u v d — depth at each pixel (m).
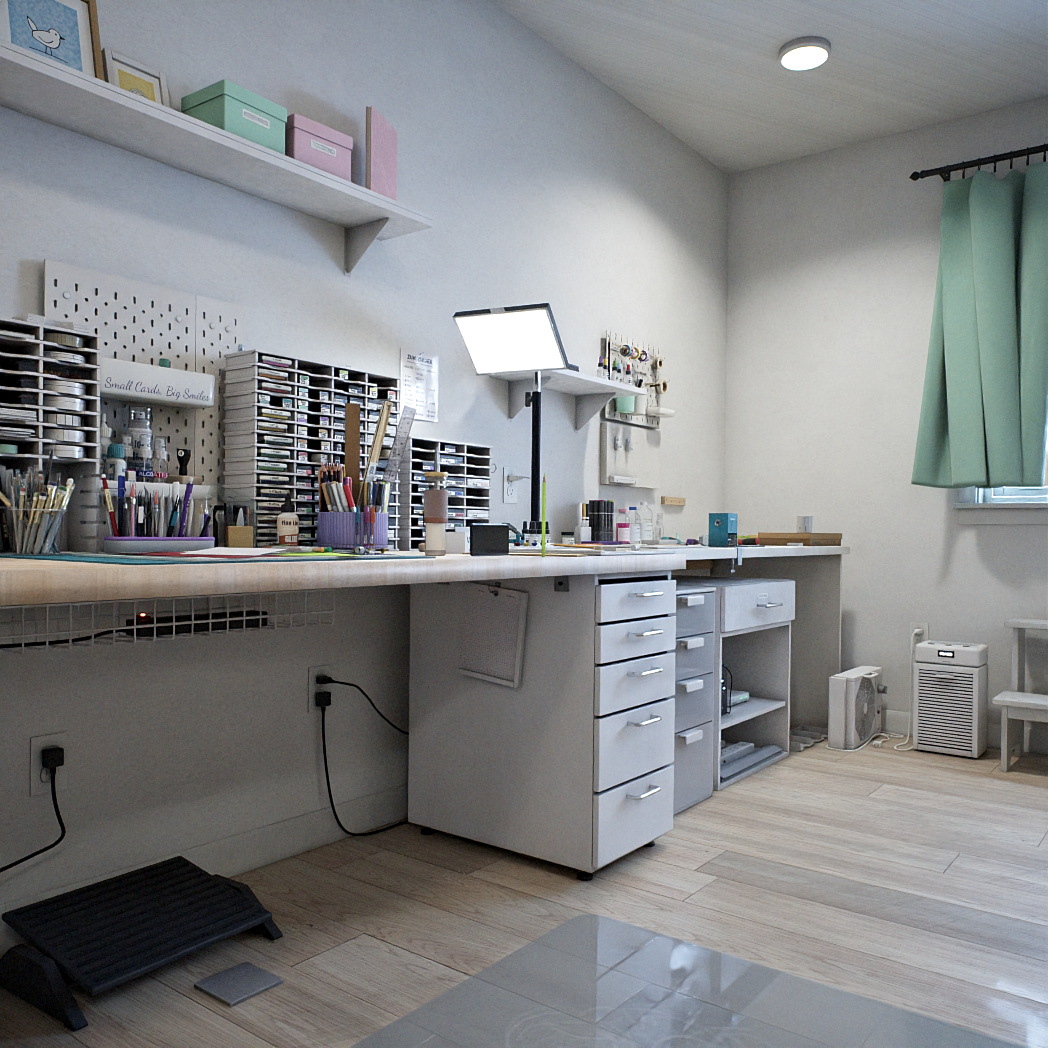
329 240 2.323
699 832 2.456
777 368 4.021
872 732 3.606
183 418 1.977
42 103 1.686
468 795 2.297
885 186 3.743
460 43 2.708
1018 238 3.423
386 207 2.218
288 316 2.225
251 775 2.157
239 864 2.124
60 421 1.642
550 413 3.092
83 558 1.421
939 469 3.518
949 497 3.593
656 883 2.095
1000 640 3.482
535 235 3.013
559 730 2.127
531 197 2.993
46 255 1.767
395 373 2.513
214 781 2.078
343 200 2.164
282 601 2.221
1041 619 3.399
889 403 3.732
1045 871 2.199
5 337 1.576
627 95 3.420
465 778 2.303
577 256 3.208
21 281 1.731
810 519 3.605
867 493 3.785
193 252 2.018
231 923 1.711
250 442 1.968
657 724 2.273
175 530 1.766
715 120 3.618
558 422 3.130
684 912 1.937
